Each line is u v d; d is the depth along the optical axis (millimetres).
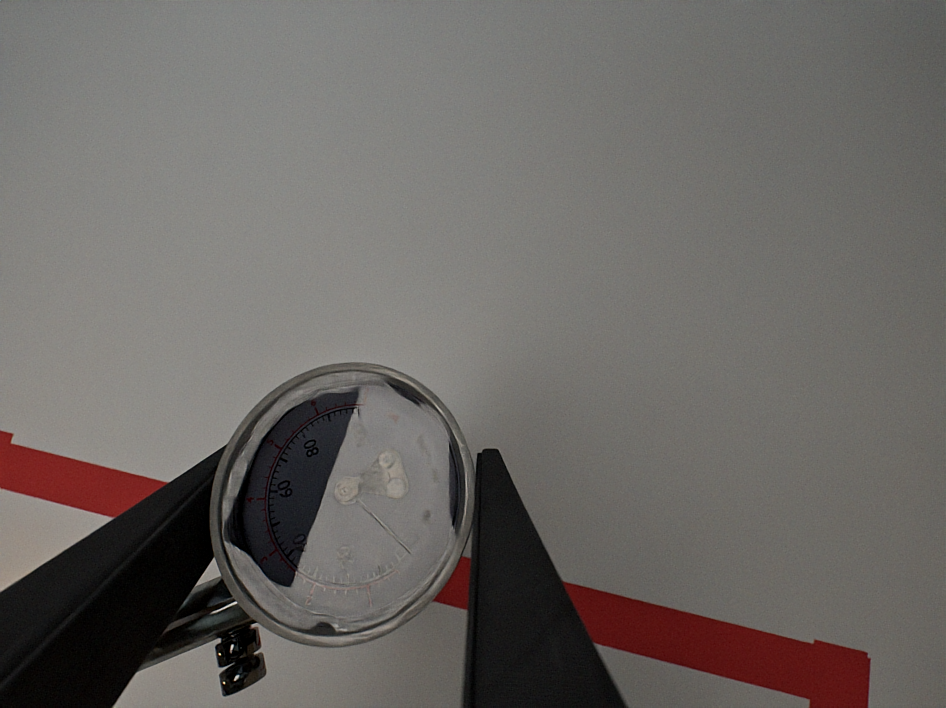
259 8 354
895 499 264
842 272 291
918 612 253
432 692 258
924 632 251
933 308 284
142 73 348
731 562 262
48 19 362
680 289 294
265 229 318
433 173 319
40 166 337
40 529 286
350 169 323
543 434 281
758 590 259
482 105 327
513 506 74
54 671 55
